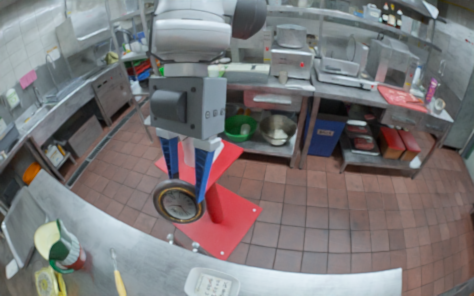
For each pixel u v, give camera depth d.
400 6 2.075
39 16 1.216
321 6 1.248
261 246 1.219
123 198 1.601
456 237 0.646
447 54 1.134
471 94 0.837
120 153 2.106
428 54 1.028
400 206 1.205
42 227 0.320
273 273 0.383
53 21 1.506
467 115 1.016
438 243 0.747
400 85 1.142
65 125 2.230
